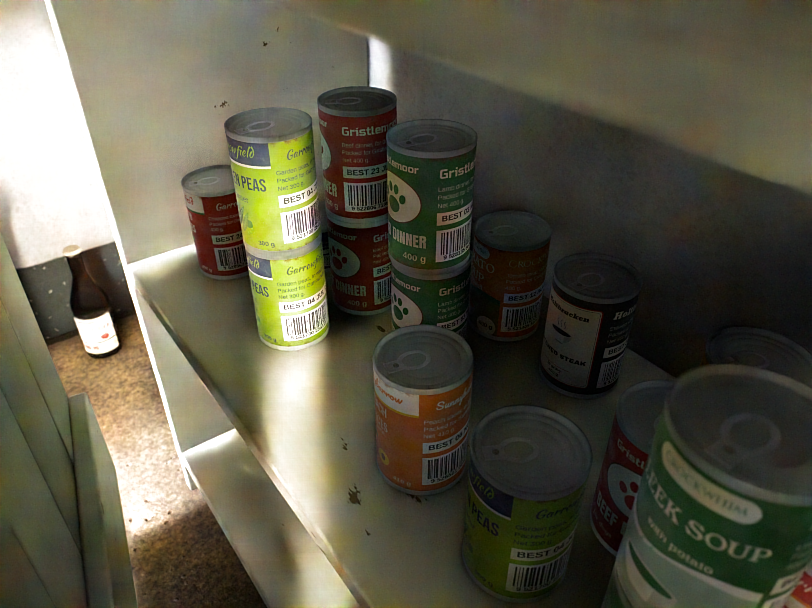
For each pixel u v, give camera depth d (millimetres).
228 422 999
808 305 490
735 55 117
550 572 415
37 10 1069
